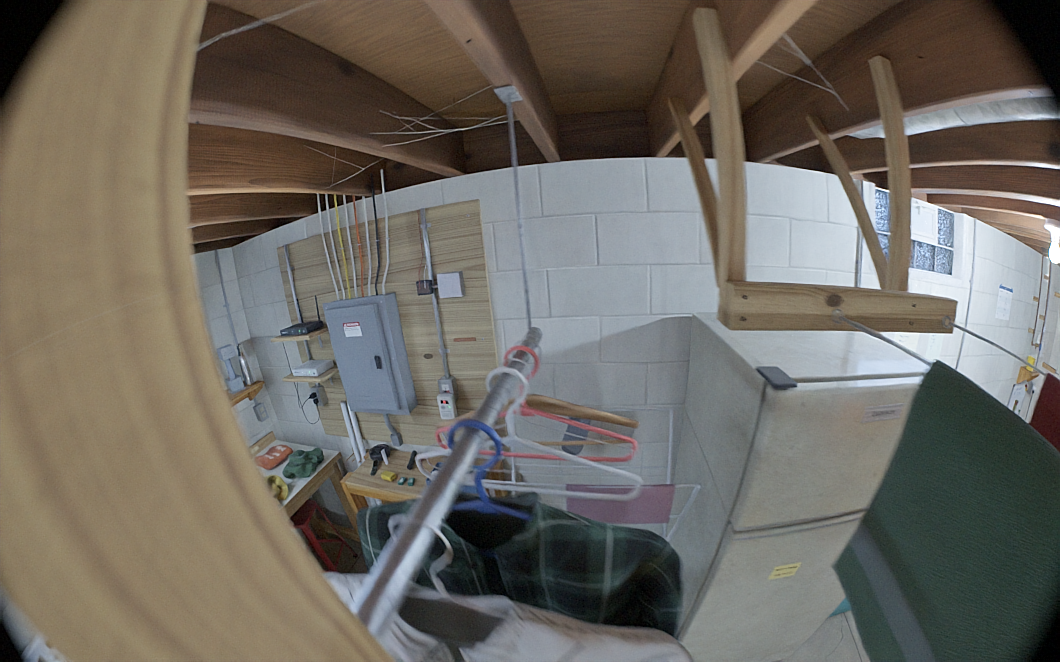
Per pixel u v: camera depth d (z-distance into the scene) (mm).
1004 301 678
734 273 479
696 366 1173
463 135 1266
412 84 762
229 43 250
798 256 1071
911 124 336
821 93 498
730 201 441
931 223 842
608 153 1197
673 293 1239
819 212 983
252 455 74
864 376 571
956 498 139
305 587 83
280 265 1509
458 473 295
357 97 609
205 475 58
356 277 1447
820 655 916
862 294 399
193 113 251
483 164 1301
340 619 94
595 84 882
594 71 787
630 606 445
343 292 1451
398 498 1464
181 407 53
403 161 890
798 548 704
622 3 442
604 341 1362
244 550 64
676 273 1210
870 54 271
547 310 1361
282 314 1642
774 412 590
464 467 307
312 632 79
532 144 1237
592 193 1166
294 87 424
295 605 76
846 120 449
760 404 654
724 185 436
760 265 1126
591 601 380
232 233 1261
